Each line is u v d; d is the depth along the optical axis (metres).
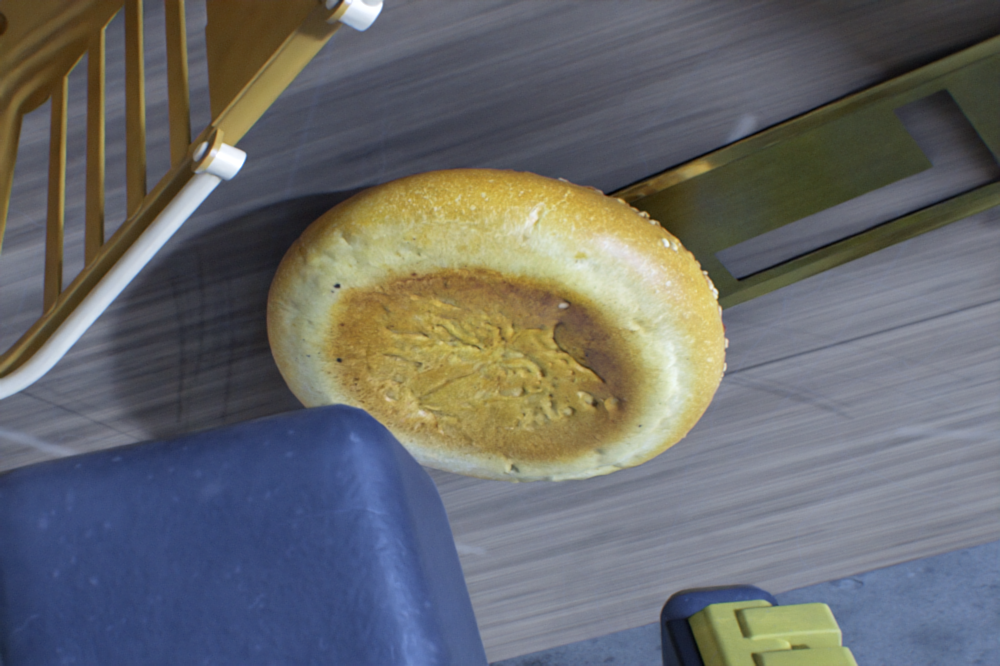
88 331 0.401
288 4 0.265
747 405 0.413
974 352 0.401
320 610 0.114
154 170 0.372
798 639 0.251
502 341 0.354
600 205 0.343
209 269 0.389
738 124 0.362
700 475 0.428
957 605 1.532
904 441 0.420
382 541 0.115
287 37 0.261
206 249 0.385
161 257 0.387
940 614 1.540
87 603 0.116
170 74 0.294
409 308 0.351
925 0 0.343
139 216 0.282
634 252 0.340
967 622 1.546
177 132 0.281
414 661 0.113
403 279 0.346
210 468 0.117
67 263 0.388
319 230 0.351
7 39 0.346
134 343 0.403
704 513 0.437
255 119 0.270
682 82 0.356
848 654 0.246
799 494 0.432
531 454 0.368
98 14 0.335
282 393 0.413
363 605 0.114
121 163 0.371
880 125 0.359
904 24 0.346
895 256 0.384
